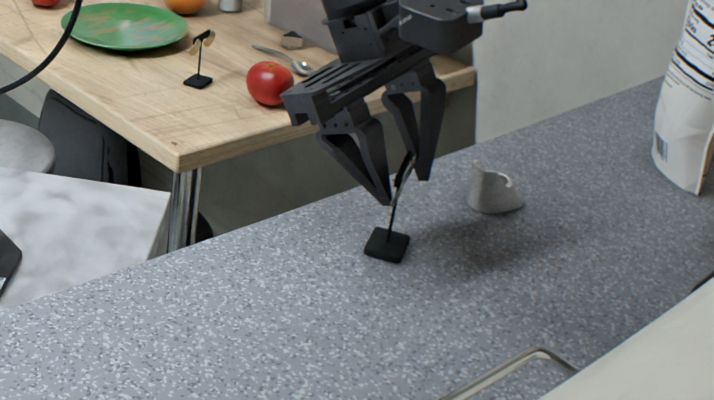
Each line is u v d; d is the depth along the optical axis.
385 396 0.634
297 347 0.678
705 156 0.845
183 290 0.735
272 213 2.073
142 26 1.628
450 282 0.742
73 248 1.136
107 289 0.736
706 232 0.804
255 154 2.072
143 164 2.444
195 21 1.669
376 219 0.820
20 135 1.968
